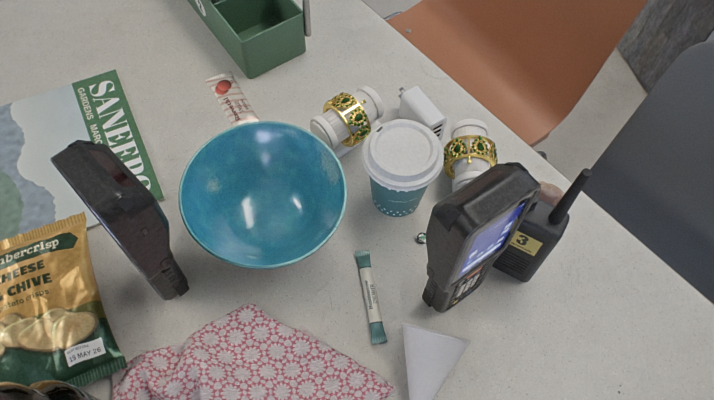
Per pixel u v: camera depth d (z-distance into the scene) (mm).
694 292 648
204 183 635
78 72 779
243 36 809
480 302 638
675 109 821
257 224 664
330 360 597
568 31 1027
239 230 654
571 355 612
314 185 654
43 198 683
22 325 571
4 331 565
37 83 769
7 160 707
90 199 440
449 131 744
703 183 843
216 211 641
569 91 1072
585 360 610
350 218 683
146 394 579
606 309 637
